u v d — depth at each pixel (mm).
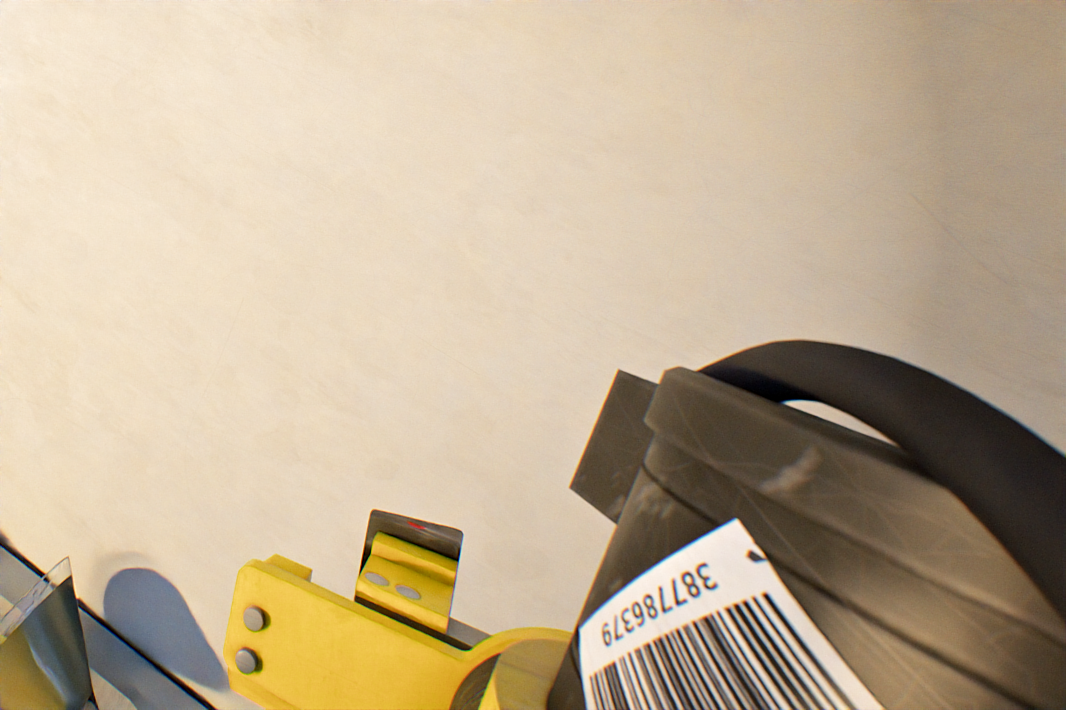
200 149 369
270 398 403
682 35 263
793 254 271
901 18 238
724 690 60
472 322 336
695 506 68
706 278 286
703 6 258
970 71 236
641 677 66
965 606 51
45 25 386
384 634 160
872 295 266
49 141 412
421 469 375
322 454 400
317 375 384
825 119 254
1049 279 245
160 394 440
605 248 299
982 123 239
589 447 100
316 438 398
